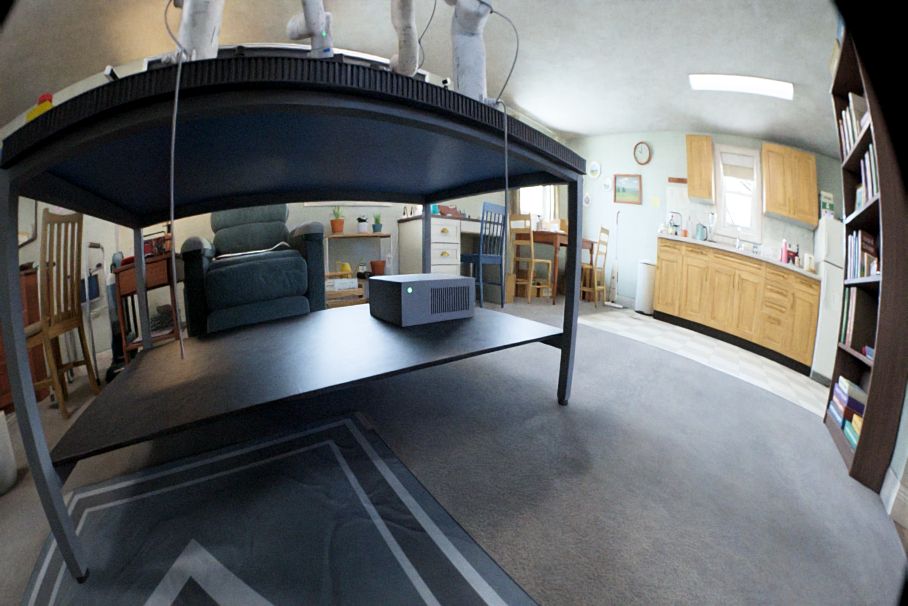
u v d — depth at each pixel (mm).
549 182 1070
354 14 1872
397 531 651
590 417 1101
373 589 521
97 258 1558
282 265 1531
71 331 1492
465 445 965
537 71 2660
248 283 1443
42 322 766
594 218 4388
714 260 2475
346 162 1039
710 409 1098
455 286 1285
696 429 955
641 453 863
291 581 517
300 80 418
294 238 1812
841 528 266
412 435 1021
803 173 1202
